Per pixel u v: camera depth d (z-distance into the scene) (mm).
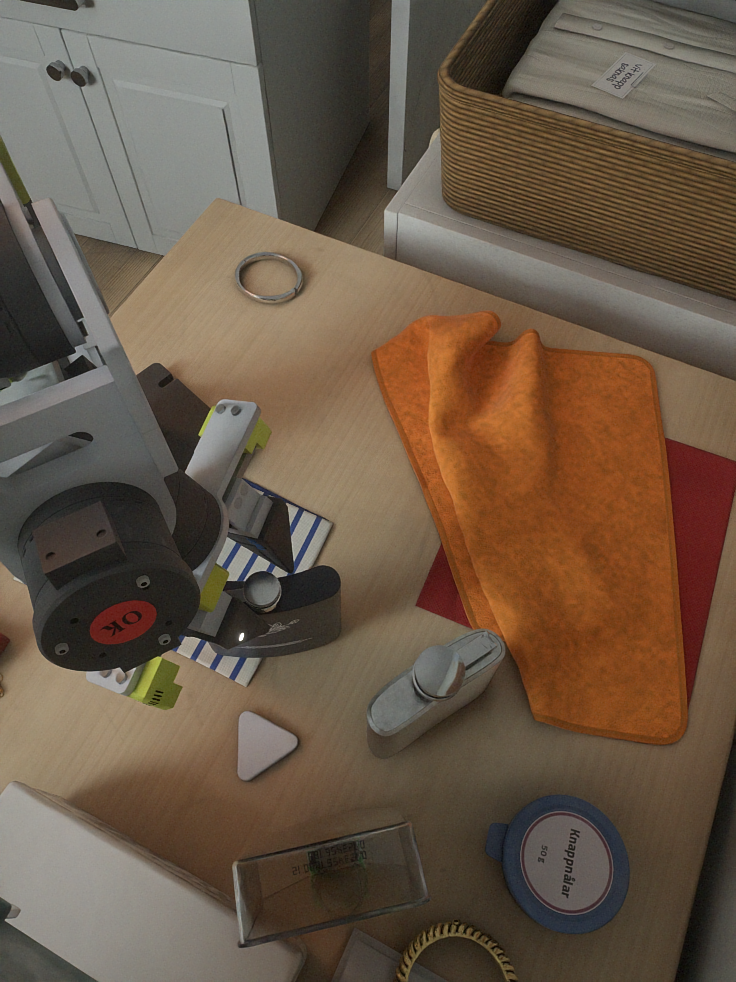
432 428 593
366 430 614
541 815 443
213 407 418
